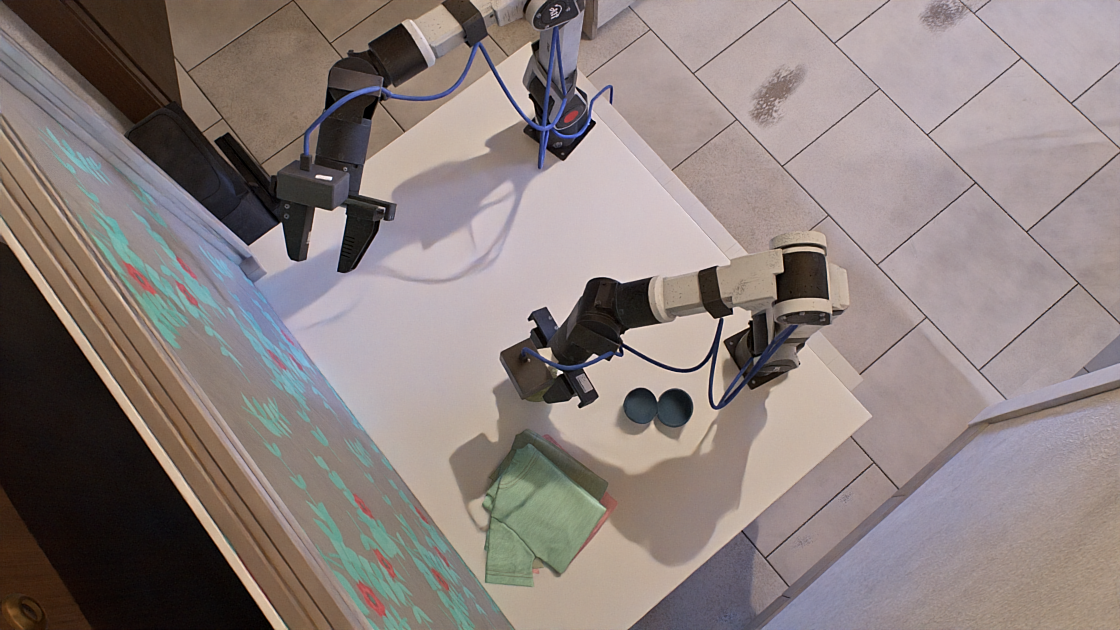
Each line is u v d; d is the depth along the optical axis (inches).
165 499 31.68
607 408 52.22
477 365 53.00
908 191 84.82
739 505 50.69
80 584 22.69
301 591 18.87
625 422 51.99
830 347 53.04
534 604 49.51
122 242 30.29
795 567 76.31
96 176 34.47
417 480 51.34
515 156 56.37
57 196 21.79
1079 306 81.71
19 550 21.36
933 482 72.28
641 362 52.88
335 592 18.83
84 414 30.65
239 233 72.36
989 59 88.19
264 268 54.76
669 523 50.50
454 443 51.85
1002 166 85.30
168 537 29.58
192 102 88.44
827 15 89.74
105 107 70.65
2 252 34.88
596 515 49.19
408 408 52.41
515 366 44.04
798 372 52.57
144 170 41.19
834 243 83.63
